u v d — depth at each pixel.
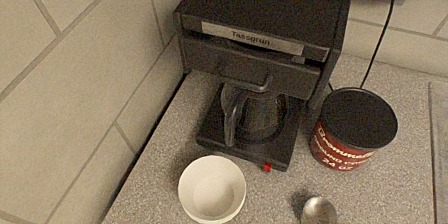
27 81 0.322
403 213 0.523
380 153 0.592
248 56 0.328
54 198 0.421
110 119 0.503
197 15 0.328
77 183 0.464
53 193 0.416
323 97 0.675
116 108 0.511
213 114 0.603
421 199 0.537
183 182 0.489
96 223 0.558
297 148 0.600
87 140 0.457
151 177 0.567
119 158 0.572
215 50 0.339
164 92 0.690
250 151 0.554
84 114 0.432
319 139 0.542
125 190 0.553
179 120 0.643
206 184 0.530
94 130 0.468
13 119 0.318
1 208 0.336
